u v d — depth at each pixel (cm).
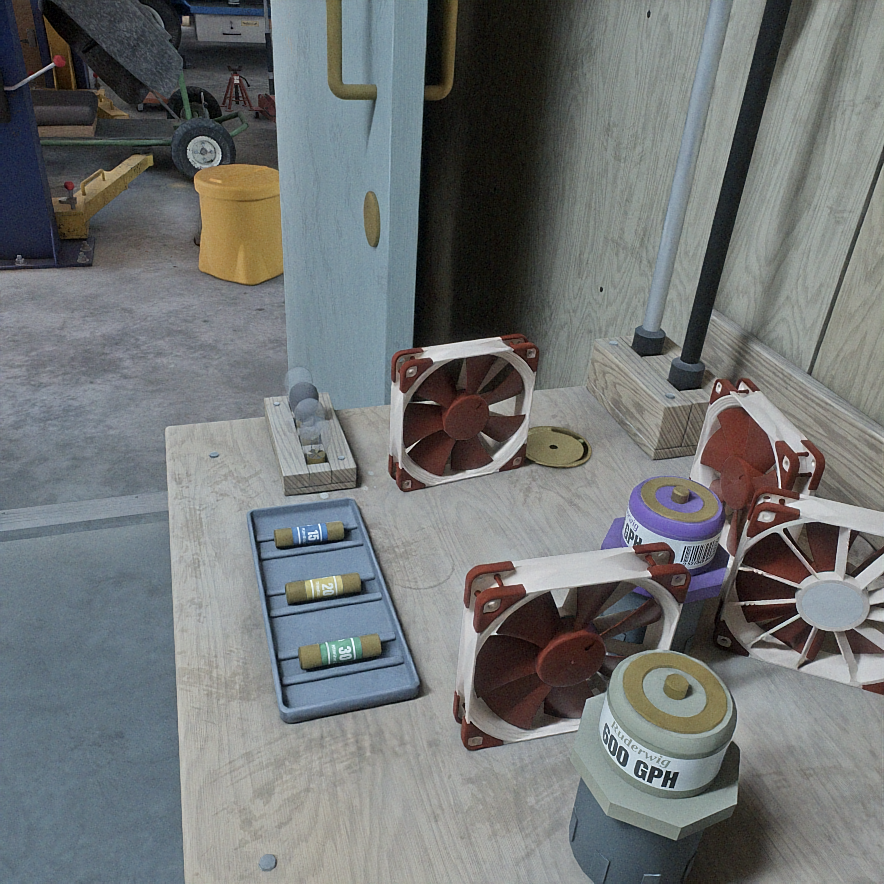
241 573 59.1
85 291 323.0
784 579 51.6
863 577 49.9
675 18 86.3
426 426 66.6
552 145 117.0
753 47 75.5
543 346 127.6
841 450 68.0
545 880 41.4
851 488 67.4
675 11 86.2
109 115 534.9
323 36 112.3
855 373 68.1
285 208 165.6
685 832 35.8
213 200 322.3
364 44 92.4
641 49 92.9
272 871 41.0
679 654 38.6
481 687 45.3
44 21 553.6
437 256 175.3
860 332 67.1
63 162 476.0
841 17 65.6
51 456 226.9
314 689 50.3
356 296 112.1
